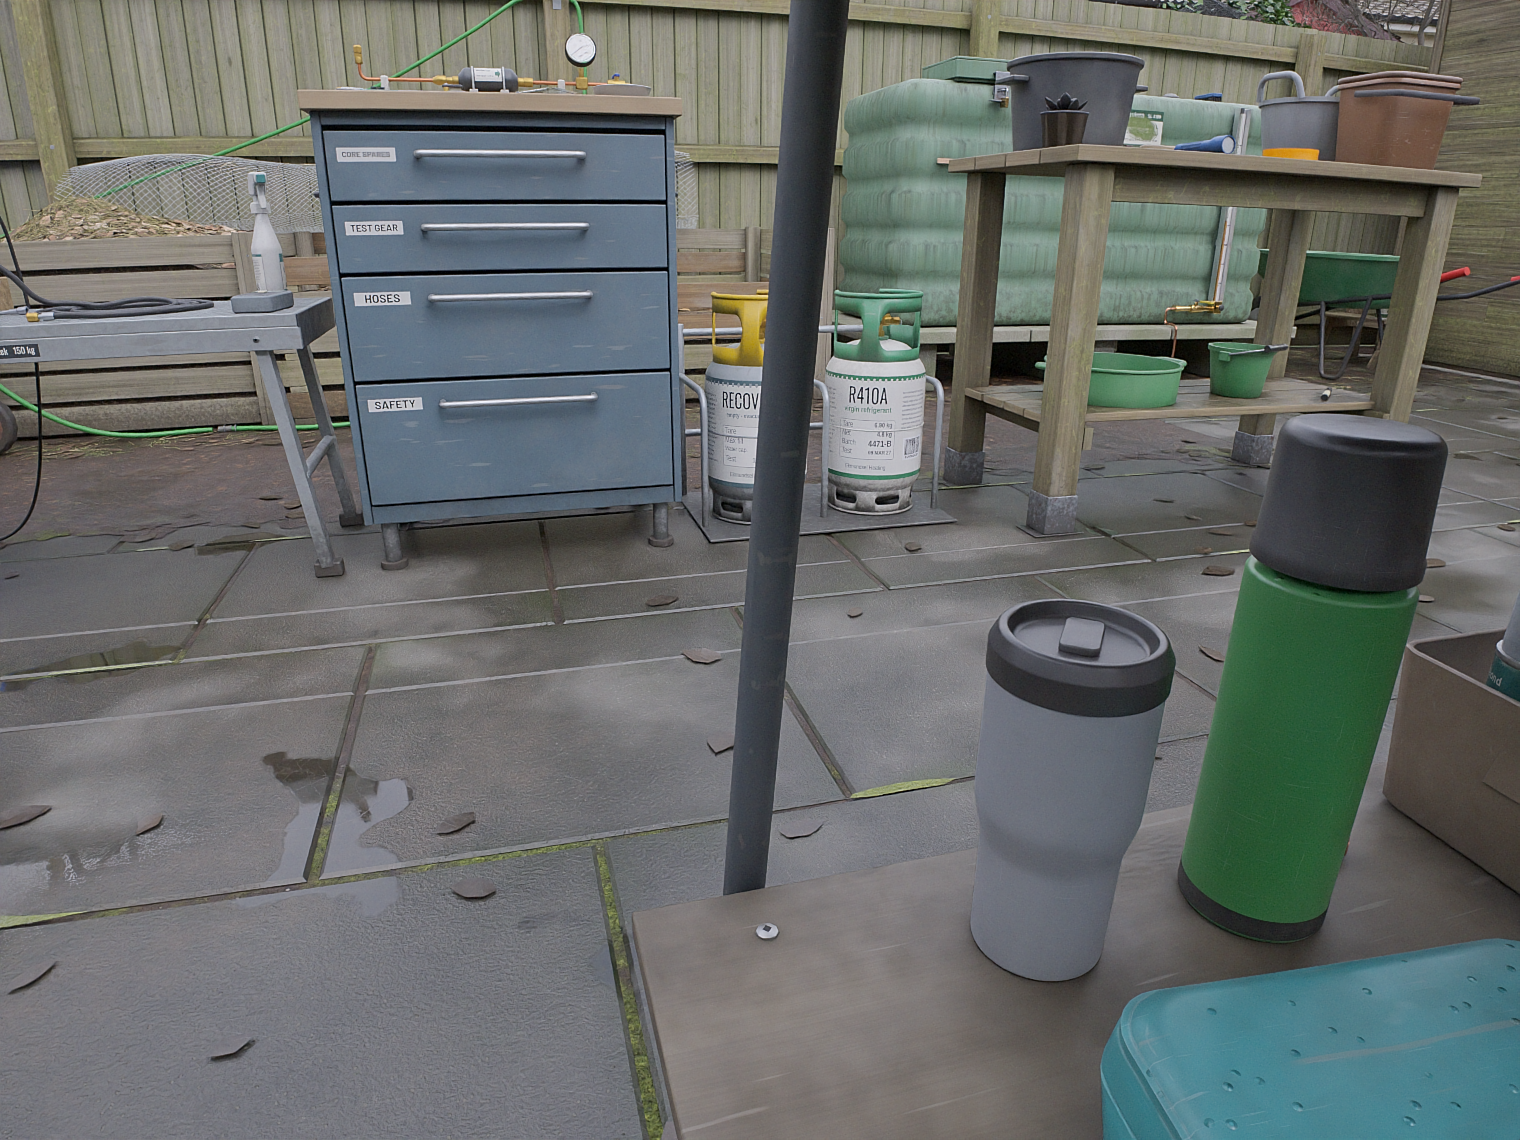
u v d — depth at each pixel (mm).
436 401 1684
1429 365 4798
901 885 505
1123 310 3896
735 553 1896
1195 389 2320
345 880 948
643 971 448
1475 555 1921
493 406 1716
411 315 1621
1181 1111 294
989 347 2279
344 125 1506
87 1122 666
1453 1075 299
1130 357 2295
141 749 1166
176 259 2805
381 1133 672
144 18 3417
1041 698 383
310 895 919
